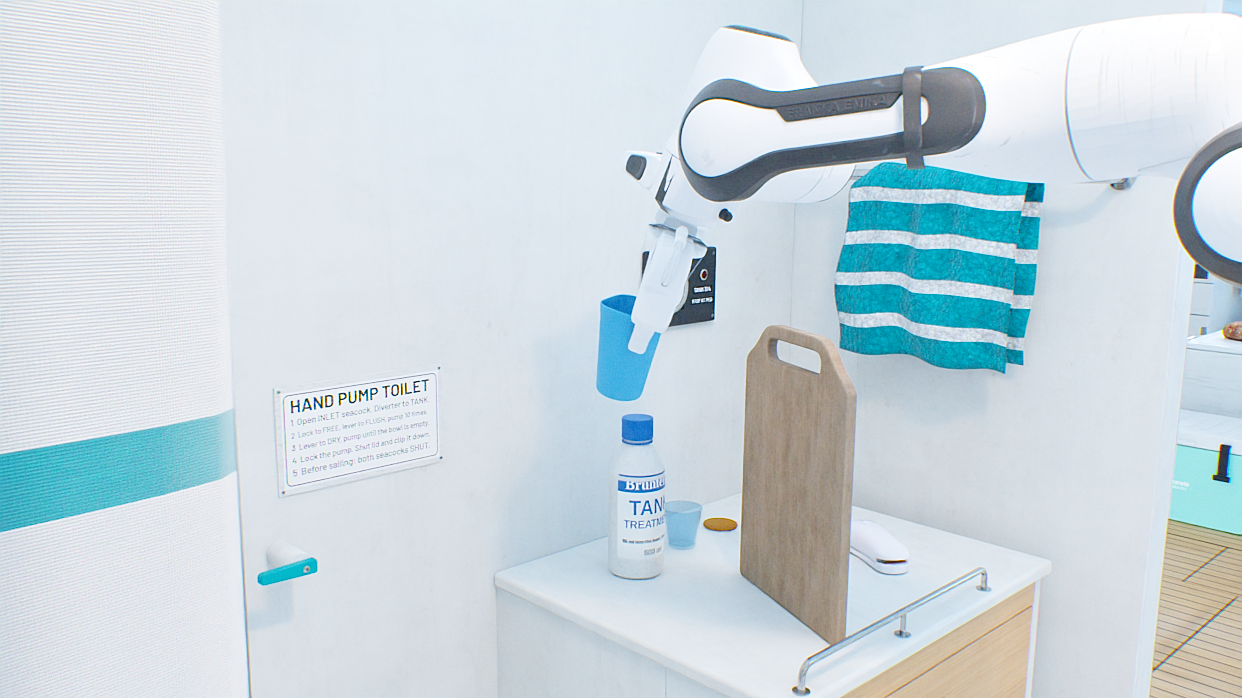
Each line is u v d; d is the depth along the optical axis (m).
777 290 1.673
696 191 0.893
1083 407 1.377
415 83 1.164
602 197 1.383
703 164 0.854
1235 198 0.603
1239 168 0.603
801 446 1.169
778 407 1.214
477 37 1.213
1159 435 1.313
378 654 1.231
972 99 0.736
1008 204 1.336
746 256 1.607
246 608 1.108
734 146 0.835
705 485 1.612
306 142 1.084
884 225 1.466
